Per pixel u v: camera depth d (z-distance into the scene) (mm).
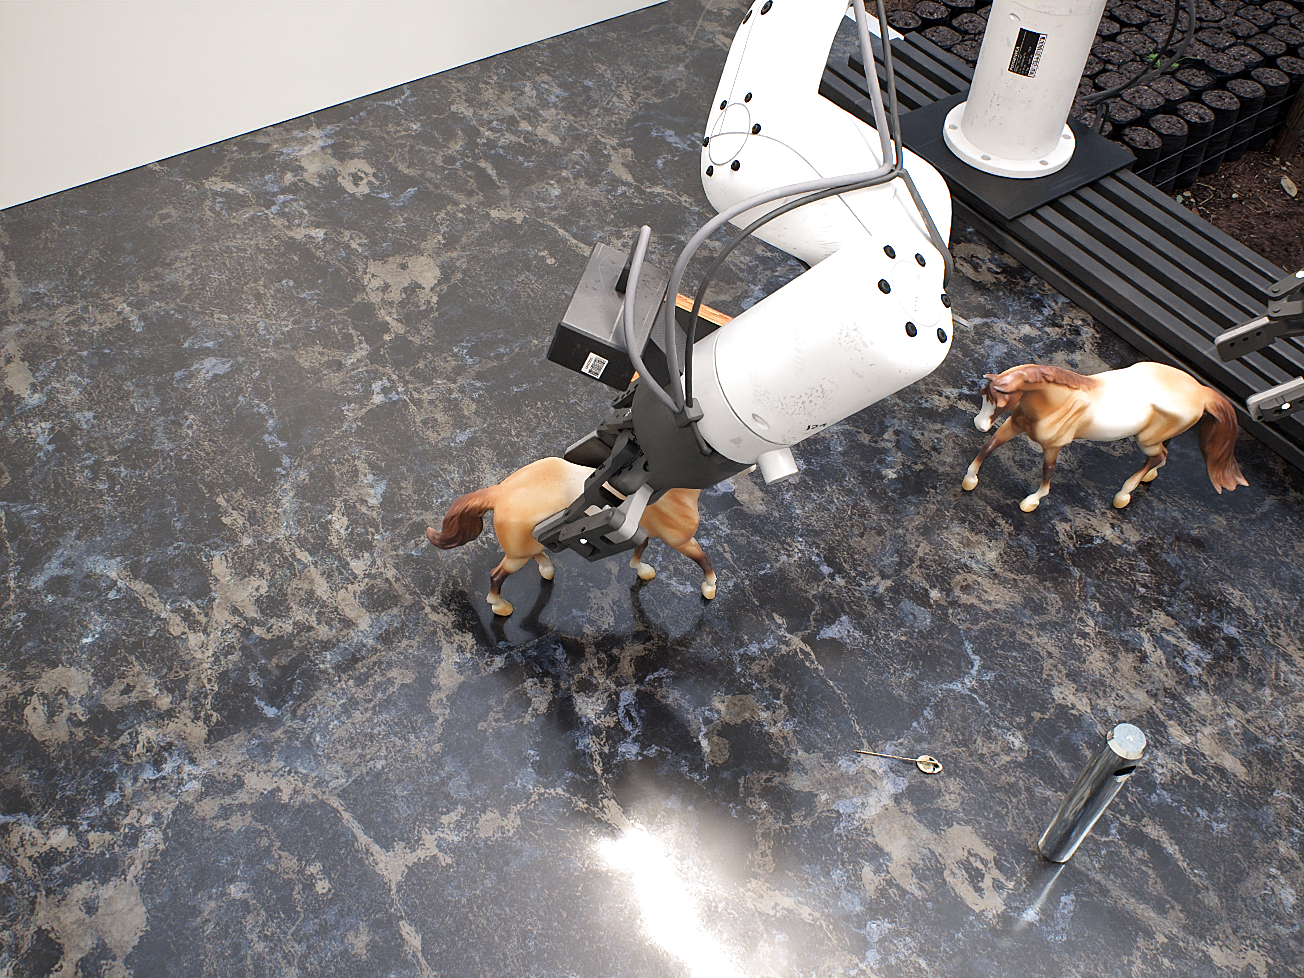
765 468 650
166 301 1050
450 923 710
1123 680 839
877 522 922
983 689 830
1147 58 2773
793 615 863
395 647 832
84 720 786
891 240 586
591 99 1283
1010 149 1137
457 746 785
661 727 800
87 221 1116
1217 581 899
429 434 961
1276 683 843
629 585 874
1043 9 1034
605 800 765
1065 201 1132
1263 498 955
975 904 731
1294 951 721
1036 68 1072
